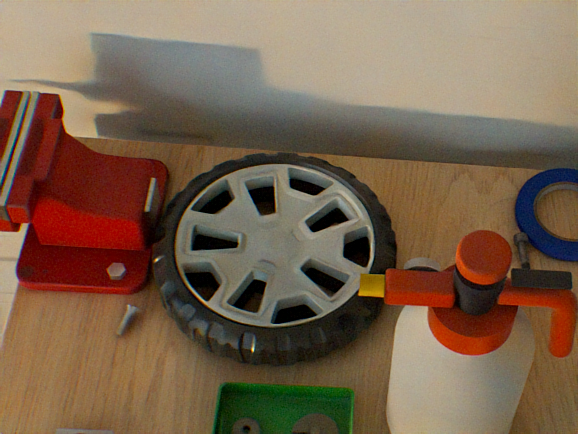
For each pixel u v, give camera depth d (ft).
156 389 3.471
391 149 4.291
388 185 4.050
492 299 2.851
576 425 3.565
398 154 4.316
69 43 3.824
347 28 3.765
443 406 3.050
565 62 3.901
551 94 4.036
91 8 3.692
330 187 3.819
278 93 4.030
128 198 3.601
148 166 3.697
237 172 3.810
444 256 3.893
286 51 3.854
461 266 2.757
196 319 3.462
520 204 4.023
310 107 4.092
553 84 3.993
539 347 3.720
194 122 4.160
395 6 3.683
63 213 3.526
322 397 3.505
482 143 4.262
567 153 4.313
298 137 4.232
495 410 3.105
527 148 4.287
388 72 3.940
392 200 4.012
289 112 4.114
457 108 4.097
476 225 3.989
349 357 3.615
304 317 3.668
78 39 3.809
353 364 3.601
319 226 3.842
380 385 3.568
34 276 3.606
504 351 3.034
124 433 3.375
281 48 3.842
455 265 2.834
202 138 4.236
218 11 3.702
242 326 3.451
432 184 4.076
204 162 4.015
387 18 3.727
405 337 3.084
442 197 4.046
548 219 4.043
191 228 3.659
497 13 3.710
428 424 3.169
